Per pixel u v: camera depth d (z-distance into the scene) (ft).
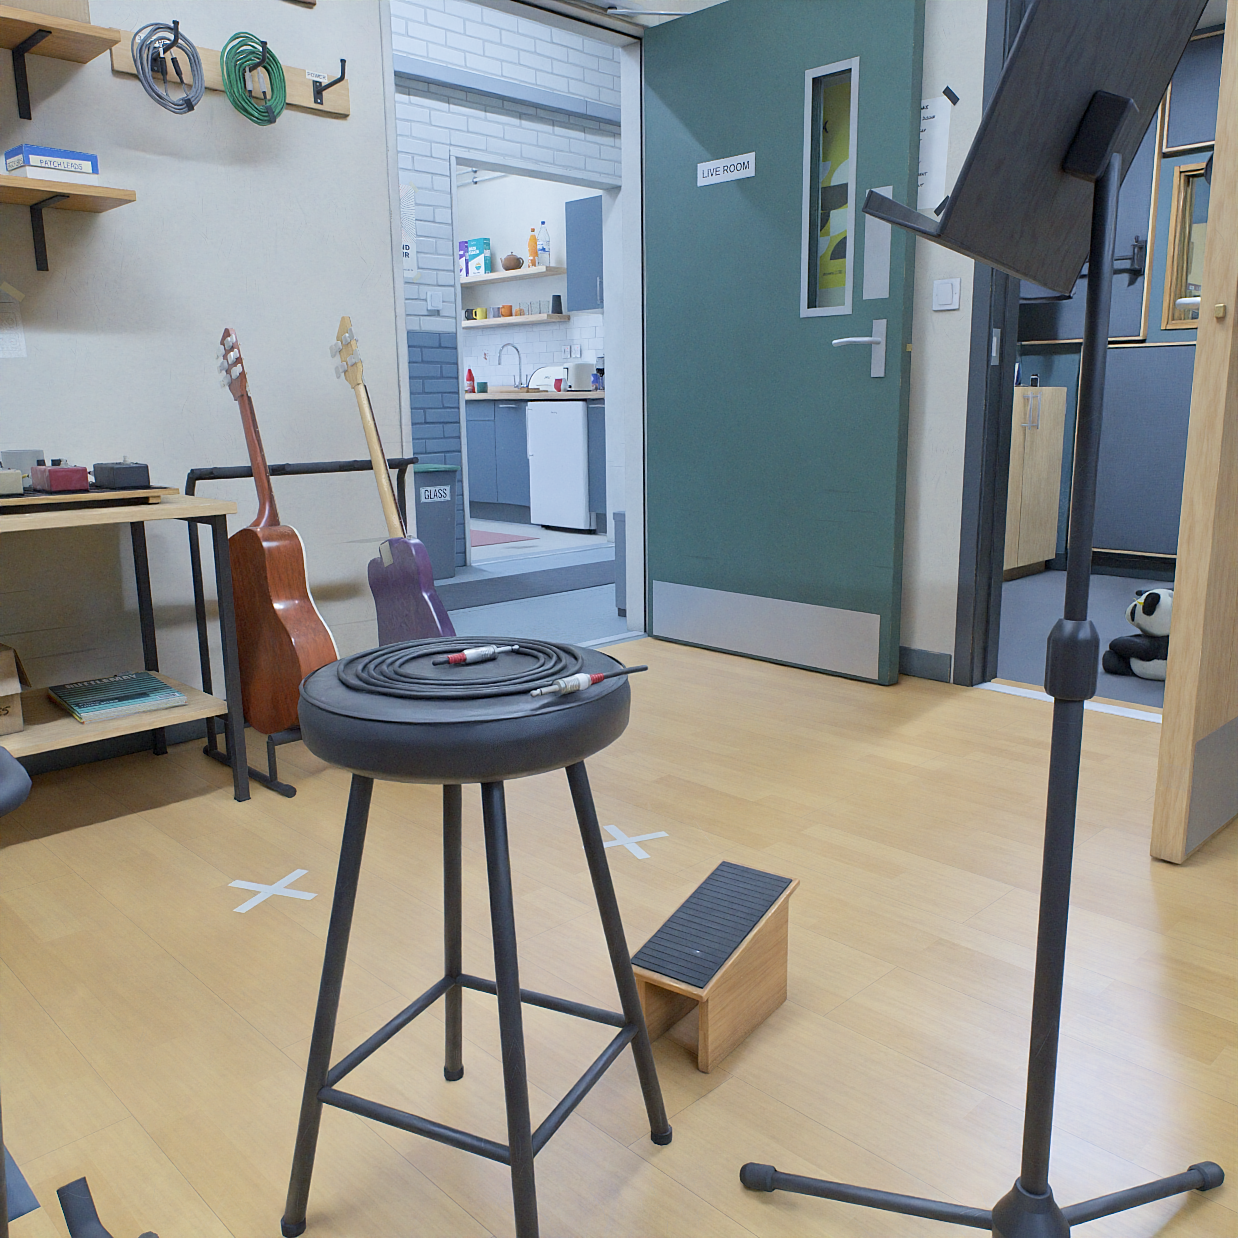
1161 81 3.324
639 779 8.276
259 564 8.099
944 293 10.355
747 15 10.812
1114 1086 4.551
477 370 28.227
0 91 7.739
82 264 8.264
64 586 8.486
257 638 8.275
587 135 19.598
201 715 7.671
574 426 22.828
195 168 8.747
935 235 2.310
